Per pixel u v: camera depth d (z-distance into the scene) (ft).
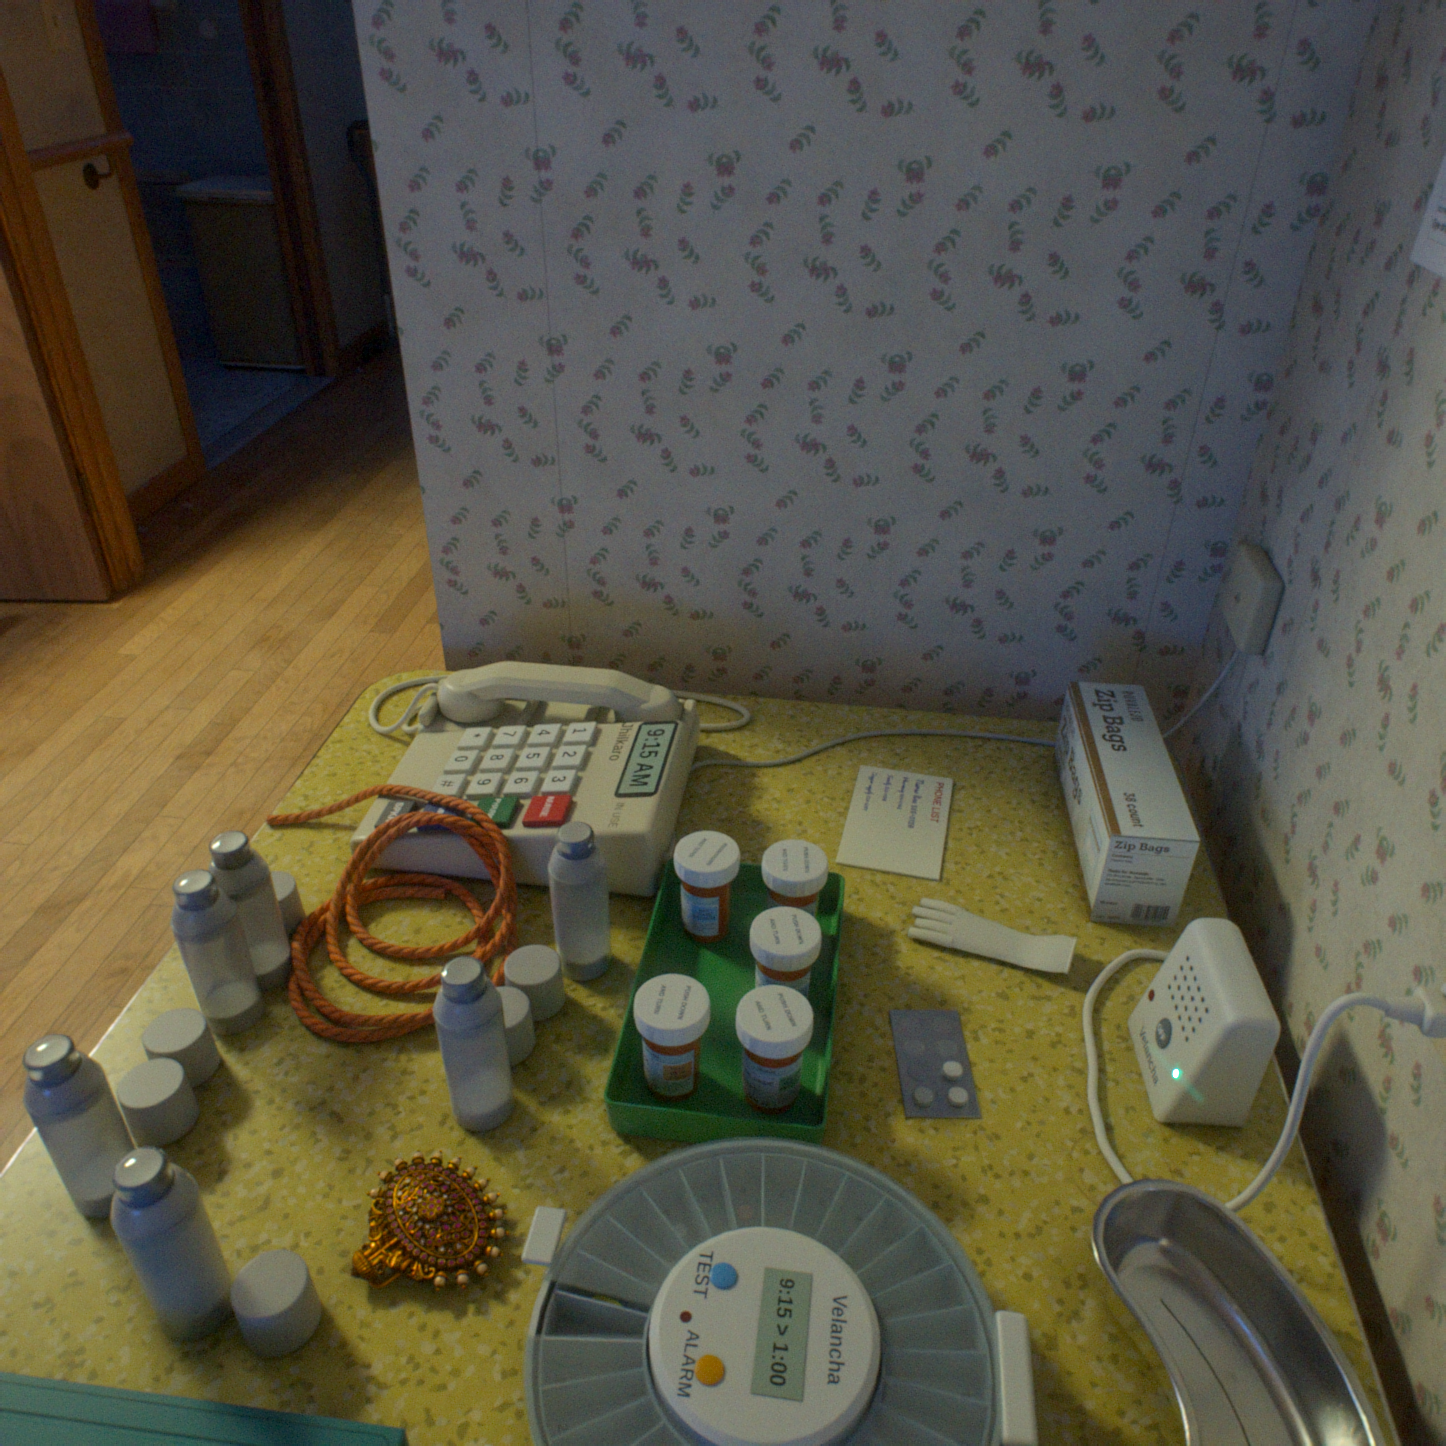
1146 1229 1.983
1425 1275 1.859
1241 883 2.862
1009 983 2.514
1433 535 2.043
